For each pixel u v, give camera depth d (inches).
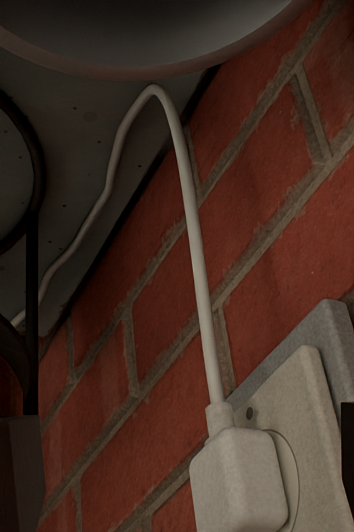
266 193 15.85
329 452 11.23
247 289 15.83
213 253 17.44
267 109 16.44
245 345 15.50
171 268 19.28
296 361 12.28
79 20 12.09
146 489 18.31
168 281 19.30
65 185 21.33
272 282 15.04
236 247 16.55
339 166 13.77
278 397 12.54
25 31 11.34
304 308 13.93
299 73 15.84
